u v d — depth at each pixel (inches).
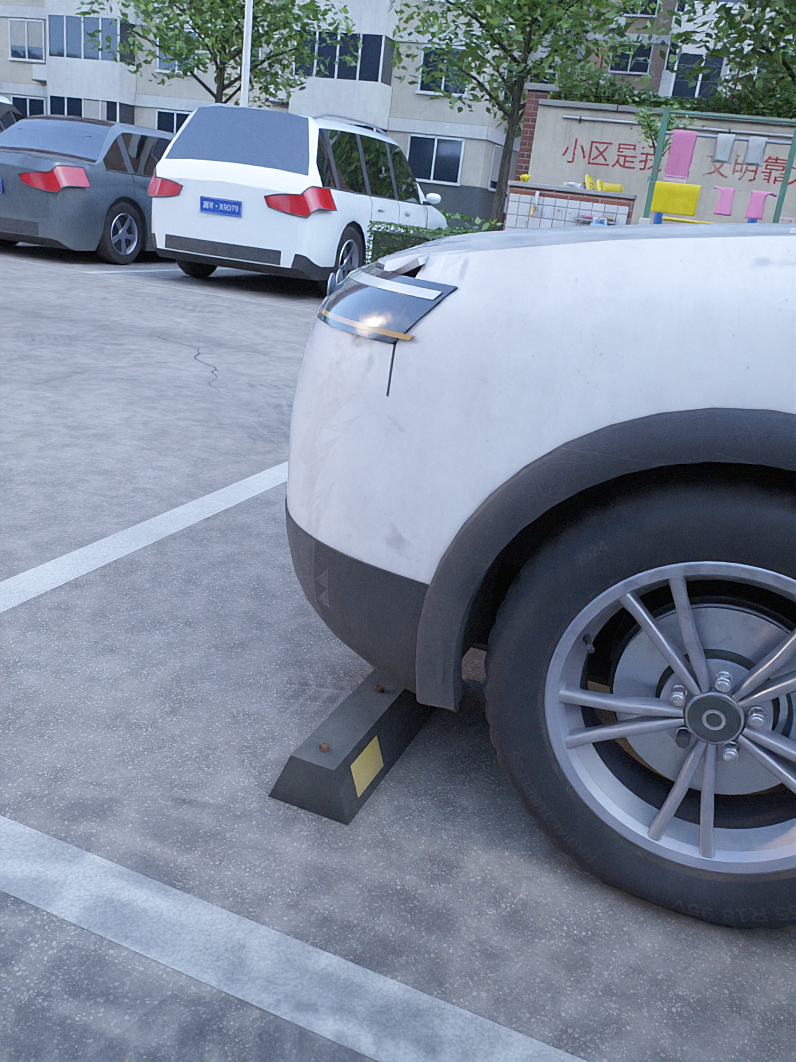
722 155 259.01
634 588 49.51
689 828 54.04
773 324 42.70
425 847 57.26
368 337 52.23
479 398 49.01
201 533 103.66
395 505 53.36
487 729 71.29
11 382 162.12
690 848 53.06
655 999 48.00
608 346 45.54
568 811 54.49
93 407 152.16
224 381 184.70
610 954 50.61
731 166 377.78
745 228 55.96
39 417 142.26
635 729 52.13
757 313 42.91
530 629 51.96
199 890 51.52
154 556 95.82
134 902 50.06
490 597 62.70
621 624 64.42
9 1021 42.30
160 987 45.06
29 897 49.51
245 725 67.82
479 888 54.35
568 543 49.93
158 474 122.23
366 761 61.51
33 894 49.75
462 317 48.70
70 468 120.23
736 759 50.42
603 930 52.29
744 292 43.12
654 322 44.58
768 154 371.58
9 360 179.41
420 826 59.14
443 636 53.87
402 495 52.92
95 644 76.67
